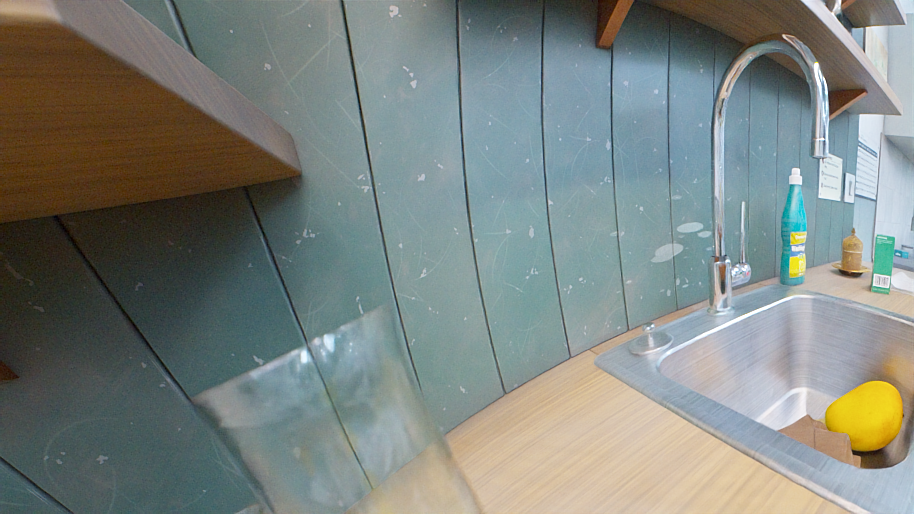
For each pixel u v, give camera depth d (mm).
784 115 640
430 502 172
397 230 140
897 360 593
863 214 1251
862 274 924
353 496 134
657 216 461
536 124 245
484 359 281
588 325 412
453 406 252
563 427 272
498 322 288
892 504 217
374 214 112
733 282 528
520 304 310
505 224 260
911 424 611
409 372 190
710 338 470
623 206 402
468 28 121
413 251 164
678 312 554
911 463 251
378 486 165
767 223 714
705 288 607
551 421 279
